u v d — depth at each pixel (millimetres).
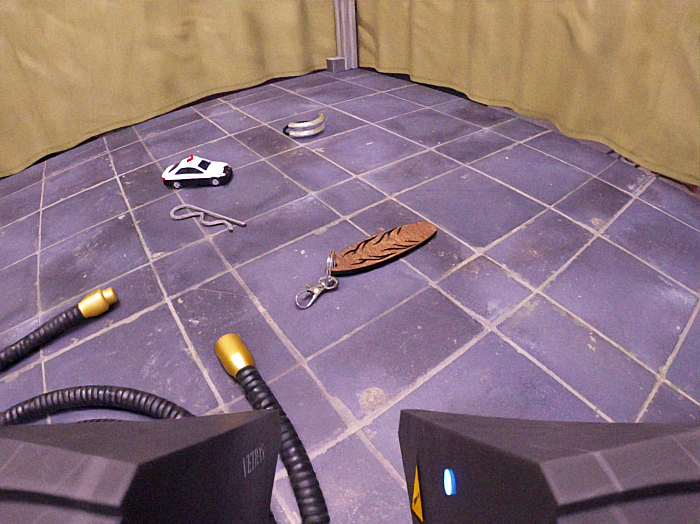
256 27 672
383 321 254
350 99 611
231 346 222
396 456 183
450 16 574
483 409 200
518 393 205
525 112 535
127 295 284
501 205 352
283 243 324
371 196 374
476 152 441
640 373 202
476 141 466
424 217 342
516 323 244
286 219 351
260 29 684
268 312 265
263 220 352
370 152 450
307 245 320
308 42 744
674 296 247
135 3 513
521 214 340
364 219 345
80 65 525
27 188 463
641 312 239
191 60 641
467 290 271
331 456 185
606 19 370
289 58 736
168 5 558
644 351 214
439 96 610
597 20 375
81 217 383
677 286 254
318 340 245
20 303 280
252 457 77
